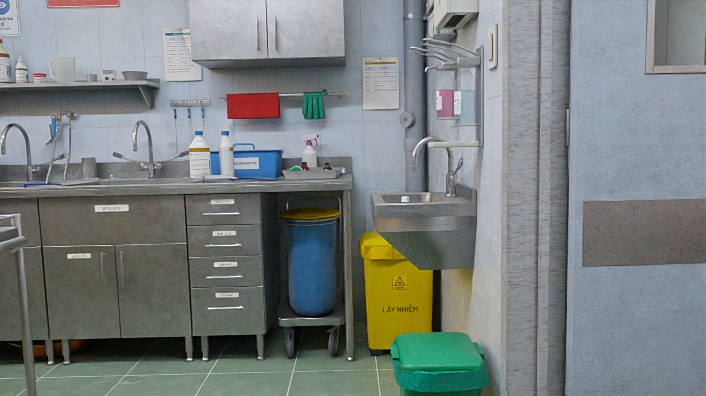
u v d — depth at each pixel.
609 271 1.469
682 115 1.433
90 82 2.904
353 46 3.083
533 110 1.469
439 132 2.661
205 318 2.609
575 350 1.489
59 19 3.064
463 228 1.911
